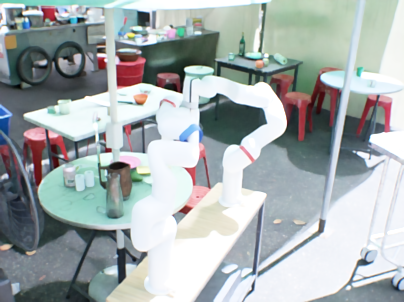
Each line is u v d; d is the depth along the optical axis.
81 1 1.261
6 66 6.216
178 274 1.843
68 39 6.783
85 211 2.129
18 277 2.786
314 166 4.395
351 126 5.460
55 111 3.346
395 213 3.644
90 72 7.318
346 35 5.443
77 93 6.263
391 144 2.581
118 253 2.557
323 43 5.670
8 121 3.427
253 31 6.311
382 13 5.115
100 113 3.375
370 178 4.203
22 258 2.955
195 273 1.852
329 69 5.391
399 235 3.358
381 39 5.203
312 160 4.521
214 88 2.025
